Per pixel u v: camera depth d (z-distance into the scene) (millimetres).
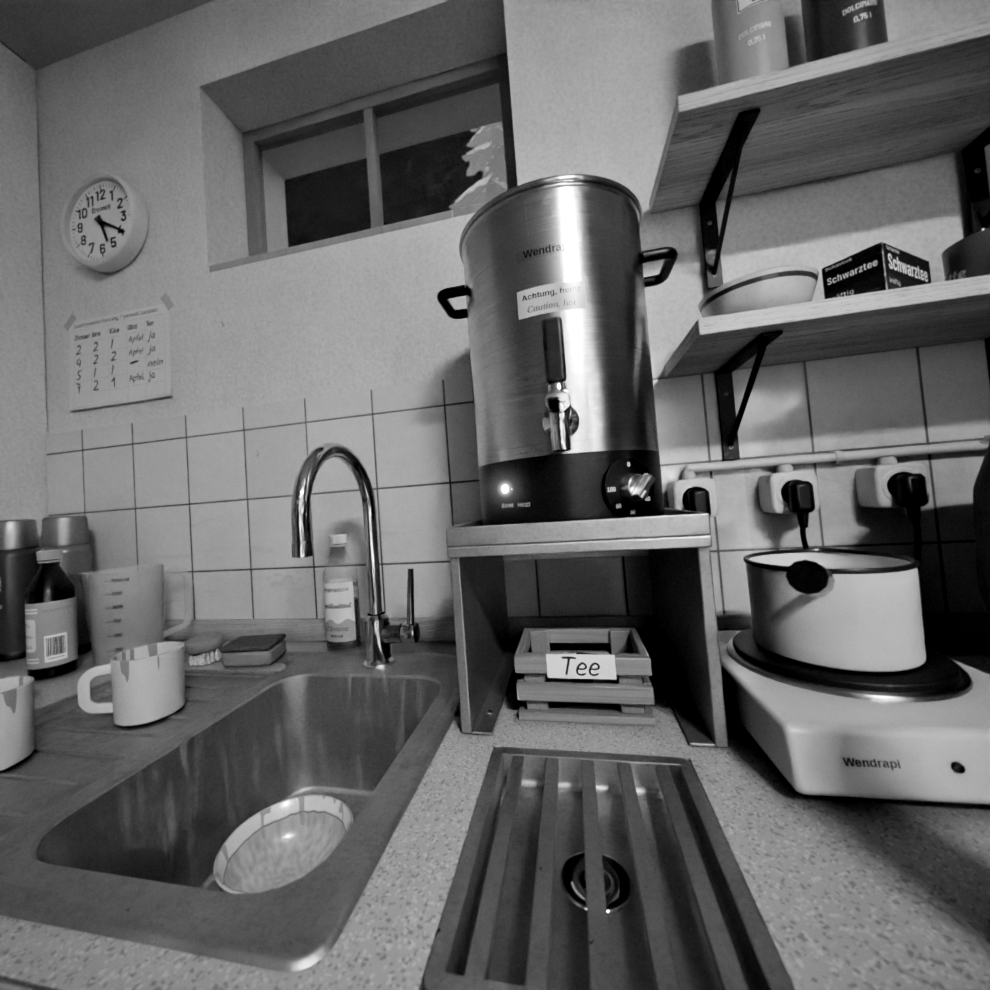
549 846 318
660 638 674
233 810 558
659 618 668
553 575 771
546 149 801
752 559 529
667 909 292
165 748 490
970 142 631
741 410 646
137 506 985
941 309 506
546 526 456
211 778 535
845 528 671
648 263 756
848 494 671
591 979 229
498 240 506
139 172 1019
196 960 253
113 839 422
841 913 254
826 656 416
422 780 404
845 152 634
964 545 637
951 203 659
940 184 662
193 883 493
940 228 661
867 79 519
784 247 709
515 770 410
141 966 251
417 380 849
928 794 319
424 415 833
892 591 399
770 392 699
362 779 653
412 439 837
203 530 943
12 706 483
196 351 971
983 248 538
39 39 1034
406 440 840
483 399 538
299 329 912
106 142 1044
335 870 306
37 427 1043
